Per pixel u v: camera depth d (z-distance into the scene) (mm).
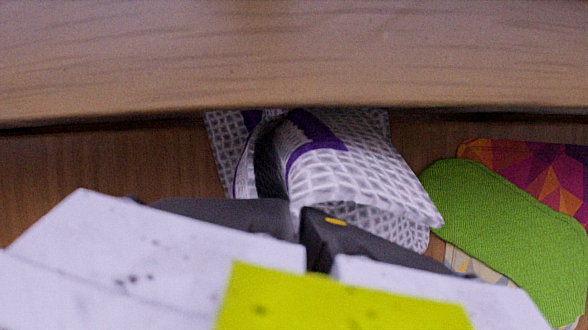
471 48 118
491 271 336
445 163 318
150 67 120
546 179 323
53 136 326
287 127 216
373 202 121
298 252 58
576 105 120
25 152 328
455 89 120
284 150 182
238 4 117
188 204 76
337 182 120
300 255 57
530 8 116
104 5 117
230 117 318
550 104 121
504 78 119
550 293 334
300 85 121
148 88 121
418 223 307
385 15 117
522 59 118
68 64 120
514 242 326
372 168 145
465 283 61
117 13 118
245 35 119
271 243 58
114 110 123
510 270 330
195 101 122
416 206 135
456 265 335
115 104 122
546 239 326
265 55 120
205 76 121
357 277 55
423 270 69
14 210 337
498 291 61
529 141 318
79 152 327
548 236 325
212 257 51
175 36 119
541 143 318
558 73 119
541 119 1005
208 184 330
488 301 57
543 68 119
